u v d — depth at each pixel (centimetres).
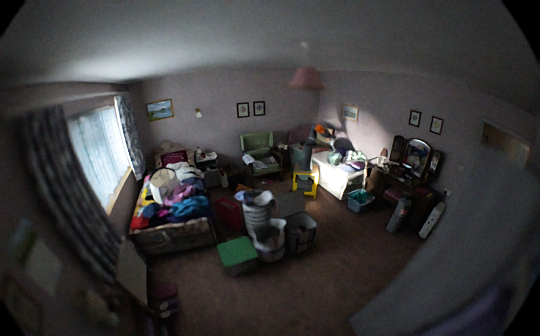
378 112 279.3
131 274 129.4
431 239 55.9
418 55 86.7
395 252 191.9
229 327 127.2
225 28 82.0
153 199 228.4
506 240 16.0
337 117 383.3
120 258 122.2
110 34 45.7
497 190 24.4
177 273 185.1
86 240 78.6
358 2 40.8
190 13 53.3
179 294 158.0
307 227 238.0
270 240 183.4
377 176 265.1
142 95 270.5
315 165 323.0
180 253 215.5
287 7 55.7
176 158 310.2
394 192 249.7
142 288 135.9
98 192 135.1
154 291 153.6
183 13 51.6
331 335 111.5
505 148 106.5
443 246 48.1
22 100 29.7
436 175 196.5
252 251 190.8
